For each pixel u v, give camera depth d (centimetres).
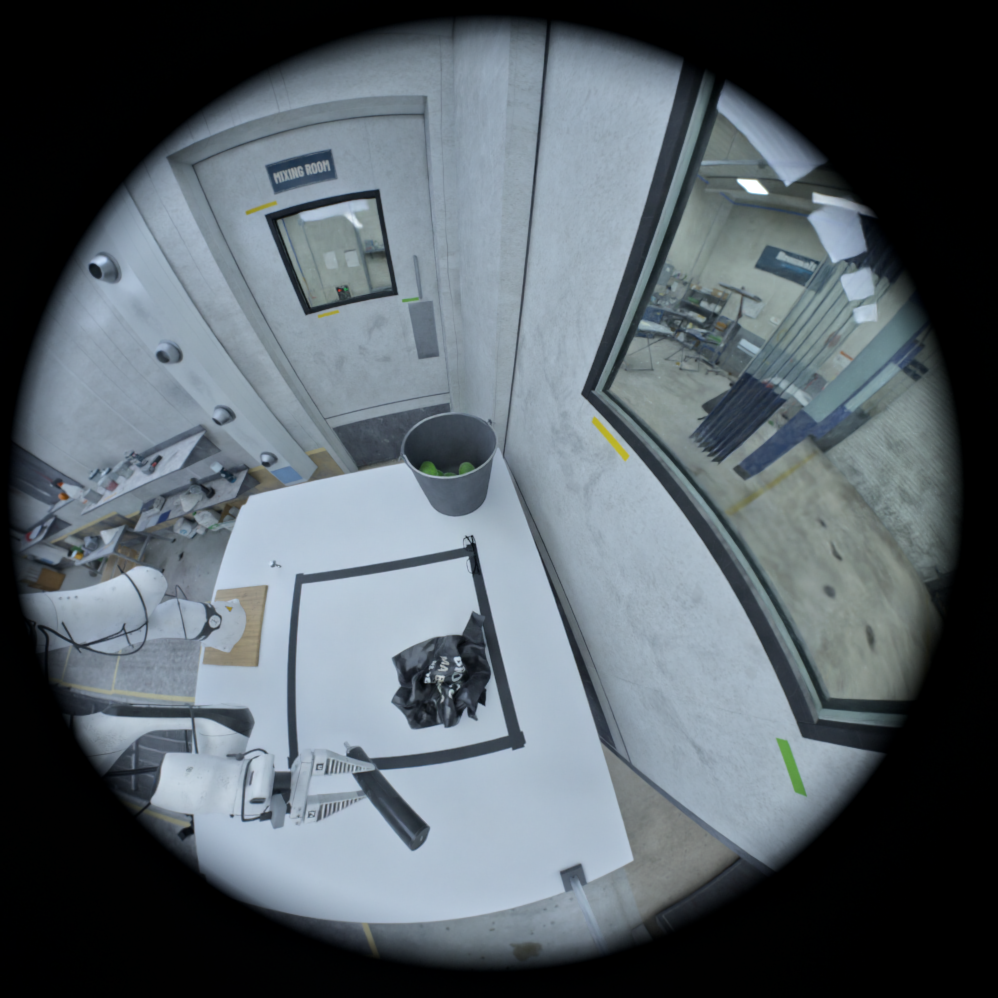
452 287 88.5
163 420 74.9
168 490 108.5
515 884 18.5
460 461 87.1
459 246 72.4
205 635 37.0
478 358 91.5
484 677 47.0
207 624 38.0
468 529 74.2
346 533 71.9
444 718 37.9
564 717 43.2
